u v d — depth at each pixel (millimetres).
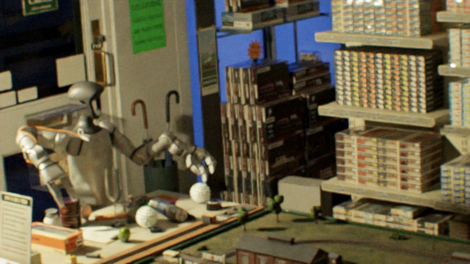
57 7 6154
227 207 4374
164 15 6753
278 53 7780
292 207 6945
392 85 5410
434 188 5458
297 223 4119
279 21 7011
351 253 3759
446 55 5403
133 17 6556
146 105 6712
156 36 6717
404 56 5331
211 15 6922
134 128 6654
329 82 7451
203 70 6914
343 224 4073
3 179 6002
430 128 5547
